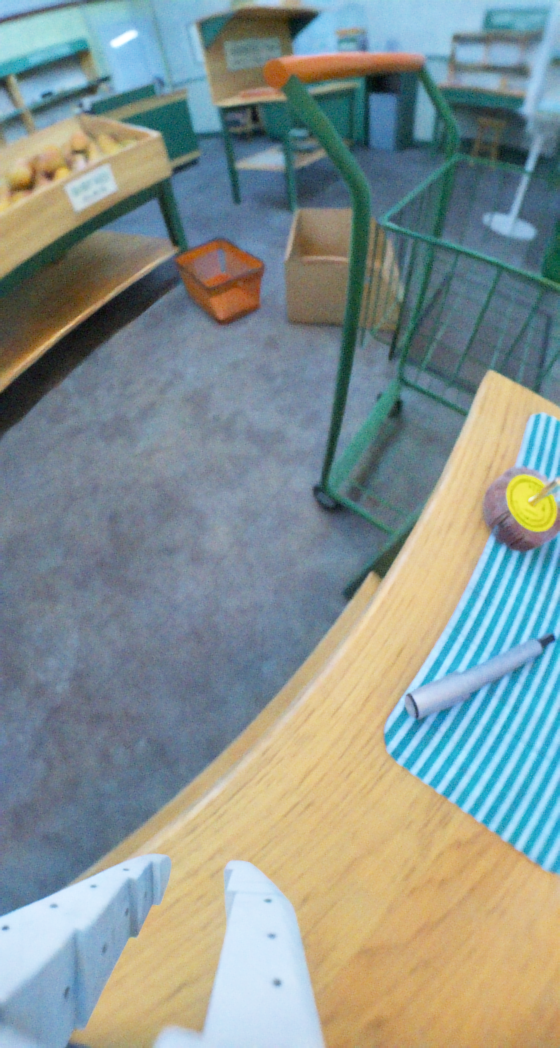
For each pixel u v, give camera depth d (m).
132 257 1.682
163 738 0.735
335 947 0.076
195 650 0.852
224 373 1.362
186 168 3.386
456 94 1.831
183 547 1.022
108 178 1.129
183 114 2.867
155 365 1.481
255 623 0.858
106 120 1.224
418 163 2.433
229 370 1.364
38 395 1.577
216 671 0.810
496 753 0.106
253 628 0.852
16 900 0.498
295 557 0.929
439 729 0.123
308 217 1.502
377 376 1.189
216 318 1.525
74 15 2.535
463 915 0.070
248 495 1.065
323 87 1.621
